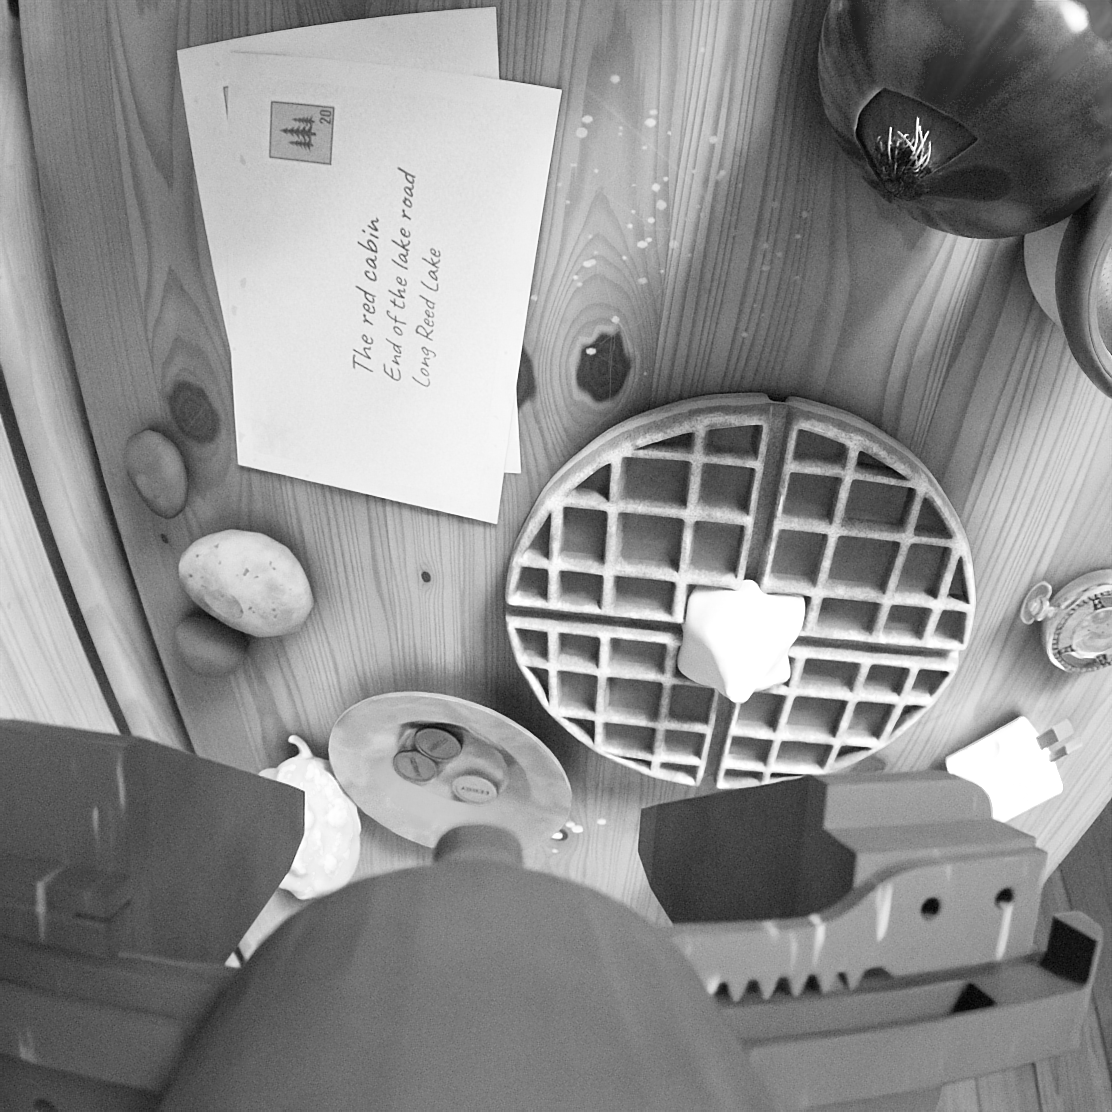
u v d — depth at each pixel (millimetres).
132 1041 70
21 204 246
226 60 206
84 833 89
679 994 58
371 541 305
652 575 272
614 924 66
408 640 333
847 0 142
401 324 249
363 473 285
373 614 327
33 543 289
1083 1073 441
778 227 217
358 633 335
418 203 226
